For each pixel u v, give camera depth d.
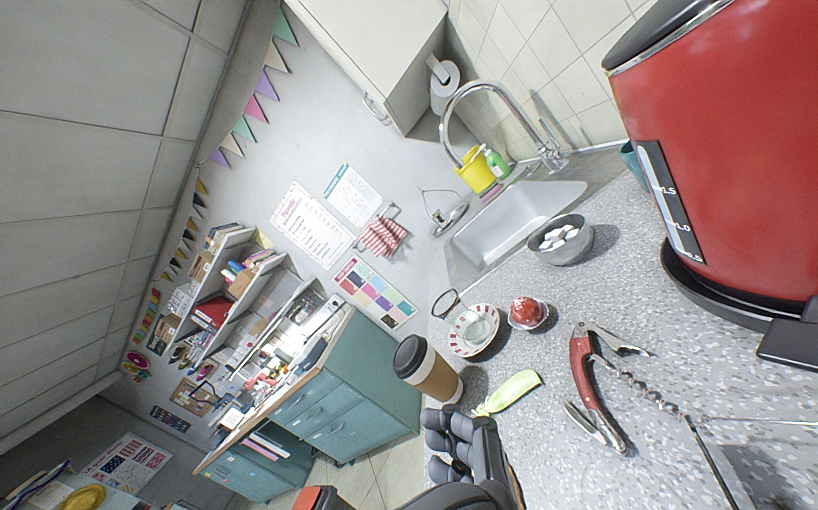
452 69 0.700
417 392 1.631
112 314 1.900
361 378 1.354
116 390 2.891
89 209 1.171
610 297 0.235
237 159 1.401
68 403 2.279
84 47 0.785
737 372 0.140
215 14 0.998
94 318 1.769
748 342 0.145
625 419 0.163
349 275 1.652
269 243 1.633
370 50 0.628
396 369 0.274
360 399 1.282
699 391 0.146
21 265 1.114
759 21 0.079
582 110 0.454
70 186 1.038
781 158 0.095
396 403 1.421
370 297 1.713
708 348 0.156
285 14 1.072
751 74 0.087
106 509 2.085
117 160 1.110
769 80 0.085
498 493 0.066
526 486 0.178
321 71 1.150
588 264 0.287
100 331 1.938
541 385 0.225
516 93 0.593
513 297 0.354
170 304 1.809
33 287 1.235
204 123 1.316
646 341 0.185
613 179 0.366
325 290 1.753
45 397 2.000
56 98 0.819
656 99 0.114
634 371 0.178
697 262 0.156
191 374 2.363
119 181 1.187
